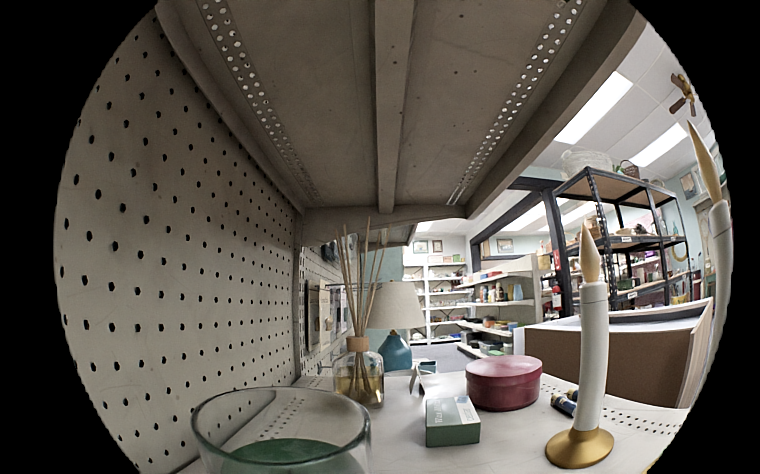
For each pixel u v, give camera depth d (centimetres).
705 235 148.6
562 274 249.1
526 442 14.7
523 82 17.7
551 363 82.4
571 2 7.6
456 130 25.9
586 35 10.1
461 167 34.2
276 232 36.2
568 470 8.8
